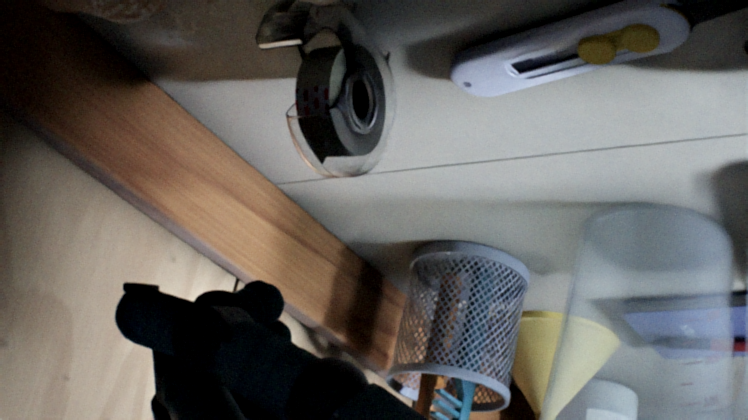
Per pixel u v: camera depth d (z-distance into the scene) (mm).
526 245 661
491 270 668
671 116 486
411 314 721
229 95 568
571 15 434
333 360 226
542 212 612
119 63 548
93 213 546
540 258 675
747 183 525
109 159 537
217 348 230
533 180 578
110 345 549
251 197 638
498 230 650
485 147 556
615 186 562
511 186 591
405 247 709
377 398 218
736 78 445
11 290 494
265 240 647
